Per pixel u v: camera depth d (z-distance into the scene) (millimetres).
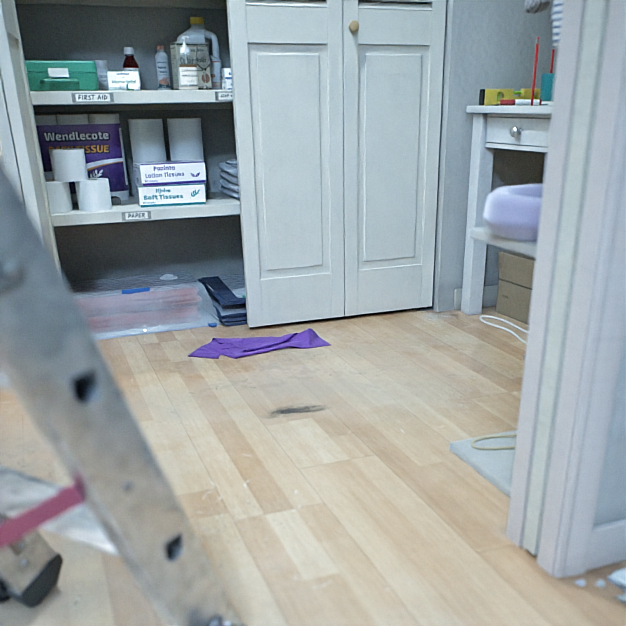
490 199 1407
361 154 2592
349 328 2718
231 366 2346
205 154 2948
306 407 2025
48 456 1765
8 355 639
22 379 657
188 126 2726
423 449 1774
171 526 883
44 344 668
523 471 1323
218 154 2966
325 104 2479
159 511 858
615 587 1267
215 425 1921
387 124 2577
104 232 2929
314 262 2684
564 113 1067
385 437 1840
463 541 1404
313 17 2348
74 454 727
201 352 2472
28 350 655
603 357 1123
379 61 2481
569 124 1065
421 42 2502
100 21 2640
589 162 1037
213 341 2579
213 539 1422
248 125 2407
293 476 1655
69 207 2517
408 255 2809
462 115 2625
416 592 1261
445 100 2601
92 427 740
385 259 2782
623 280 1074
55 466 1716
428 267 2855
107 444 763
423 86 2574
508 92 2578
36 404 678
